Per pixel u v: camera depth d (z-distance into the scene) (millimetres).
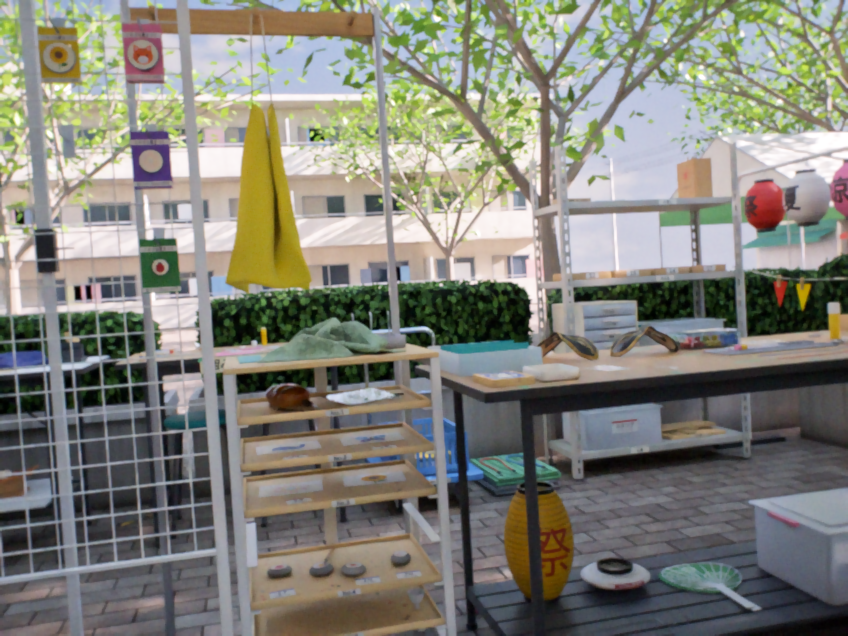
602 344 3428
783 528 1874
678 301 4162
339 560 1852
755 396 4206
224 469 3555
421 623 1680
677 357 1816
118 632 2117
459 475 1985
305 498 1698
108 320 3507
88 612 2272
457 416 1977
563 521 1822
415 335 3822
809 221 3365
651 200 3471
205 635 2063
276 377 3661
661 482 3302
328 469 1935
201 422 2941
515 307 3938
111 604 2321
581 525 2789
